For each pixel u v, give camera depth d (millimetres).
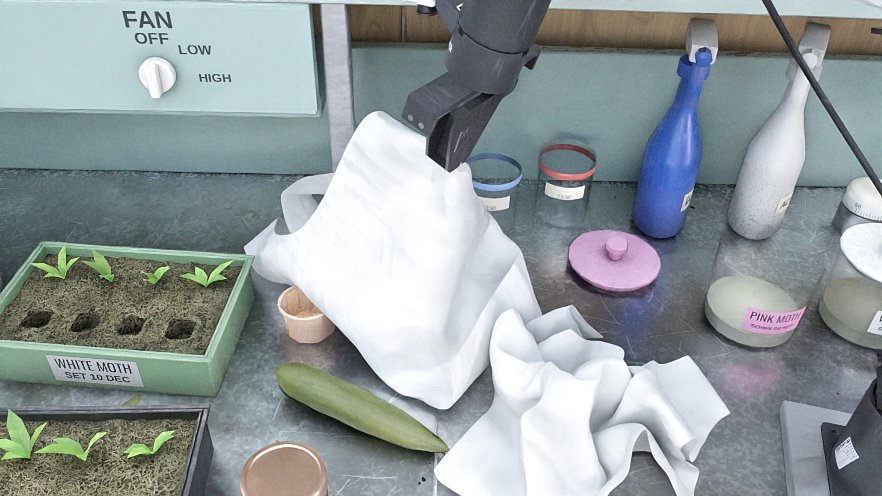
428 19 939
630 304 828
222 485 642
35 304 743
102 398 711
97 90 723
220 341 716
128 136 974
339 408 671
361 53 901
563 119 954
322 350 765
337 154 778
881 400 585
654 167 871
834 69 909
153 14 676
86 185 980
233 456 665
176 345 706
